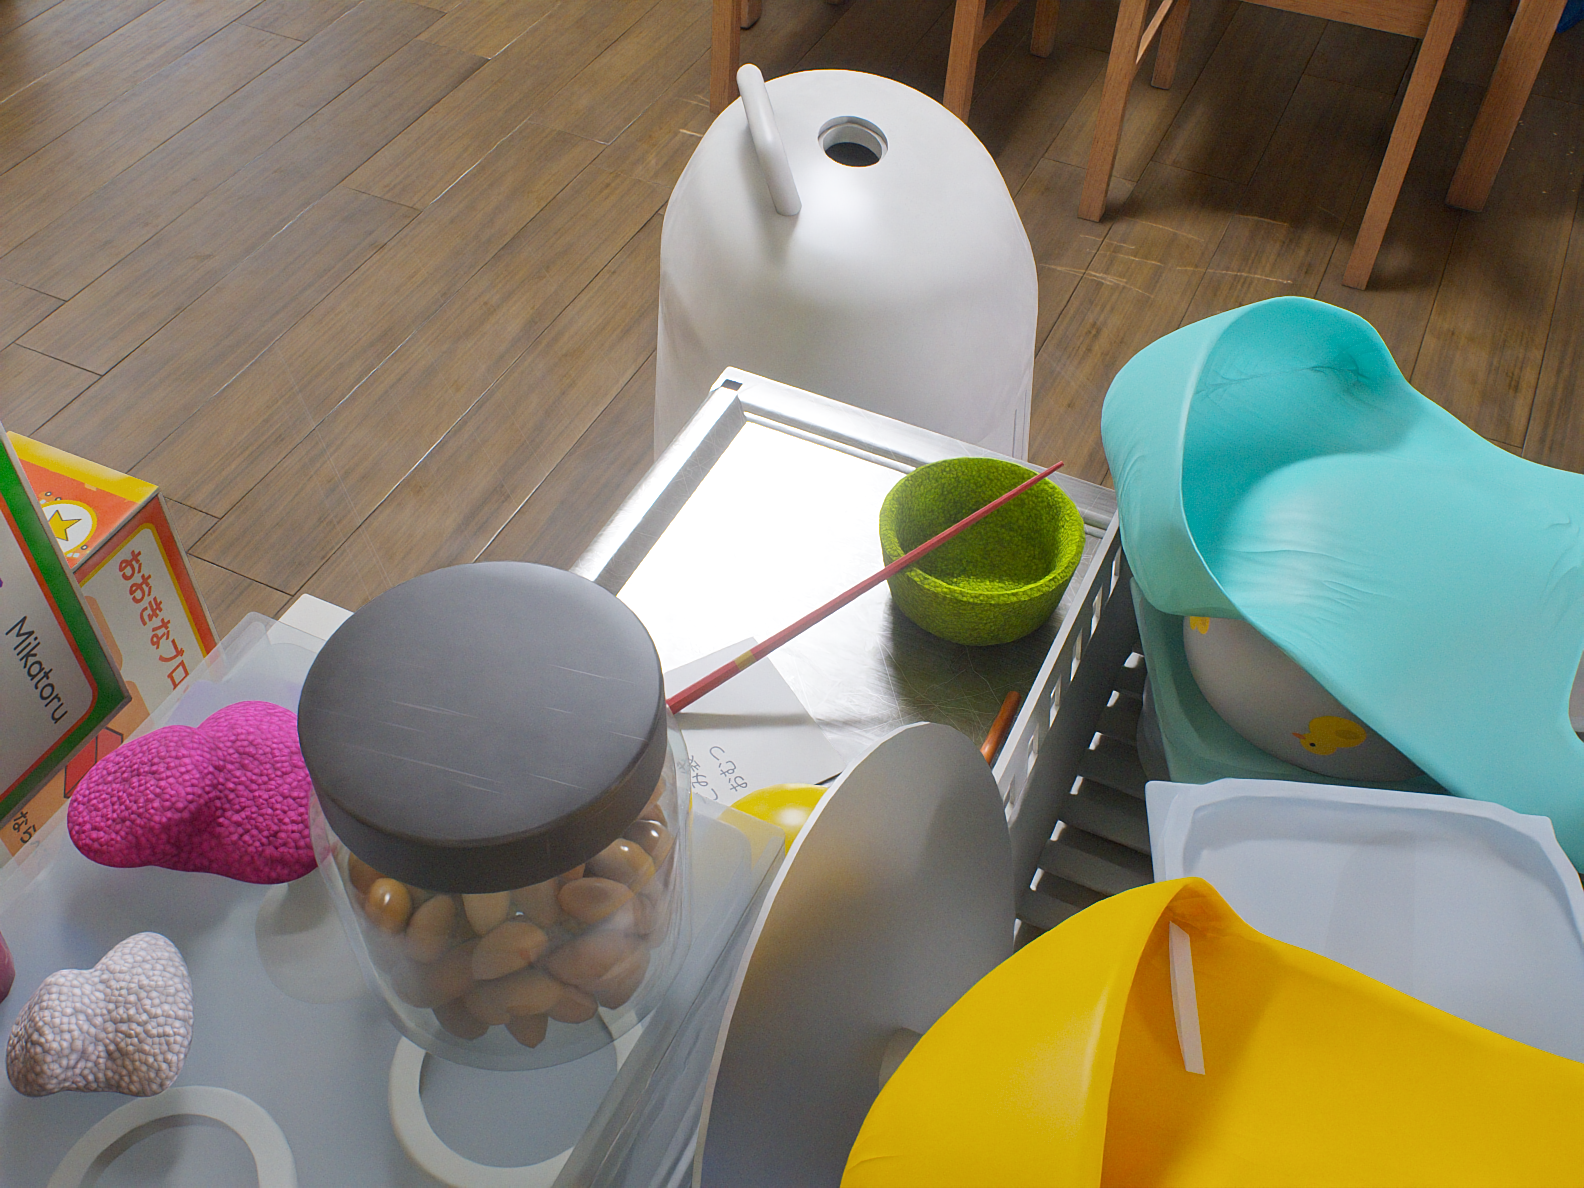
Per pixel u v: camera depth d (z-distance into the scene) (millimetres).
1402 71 2565
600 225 2225
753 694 598
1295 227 2251
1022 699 600
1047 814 529
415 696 277
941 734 401
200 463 1872
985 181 828
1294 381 576
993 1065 287
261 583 1741
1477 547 449
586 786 265
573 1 2681
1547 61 2596
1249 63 2574
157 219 2217
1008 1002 302
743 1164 331
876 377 776
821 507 671
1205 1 2720
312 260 2156
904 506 623
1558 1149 342
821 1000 353
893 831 379
